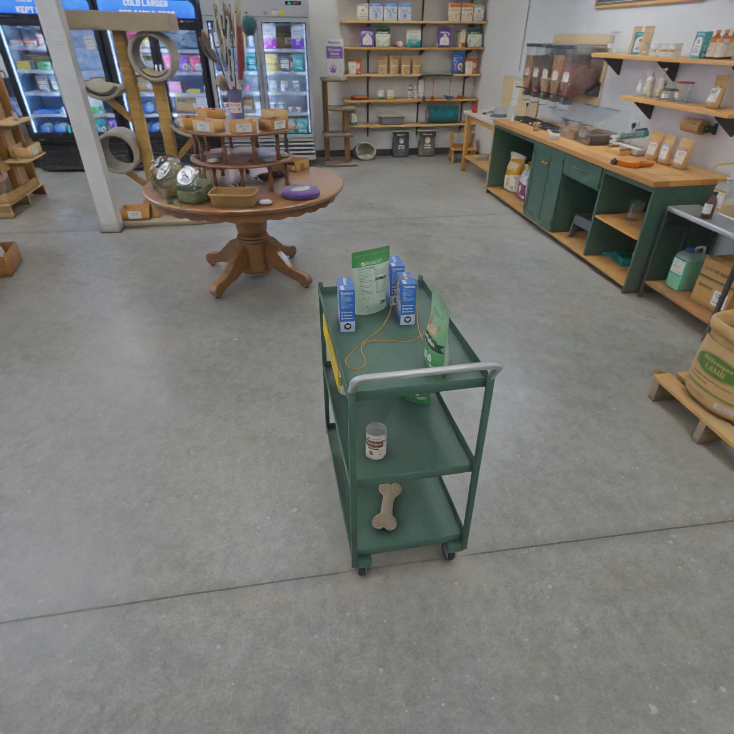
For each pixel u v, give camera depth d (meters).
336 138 8.464
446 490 2.090
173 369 3.149
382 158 8.505
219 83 3.495
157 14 4.583
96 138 4.868
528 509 2.240
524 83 6.007
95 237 5.137
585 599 1.889
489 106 7.151
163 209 3.571
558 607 1.861
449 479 2.386
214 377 3.079
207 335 3.506
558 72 5.276
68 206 6.014
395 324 1.854
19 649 1.731
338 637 1.762
